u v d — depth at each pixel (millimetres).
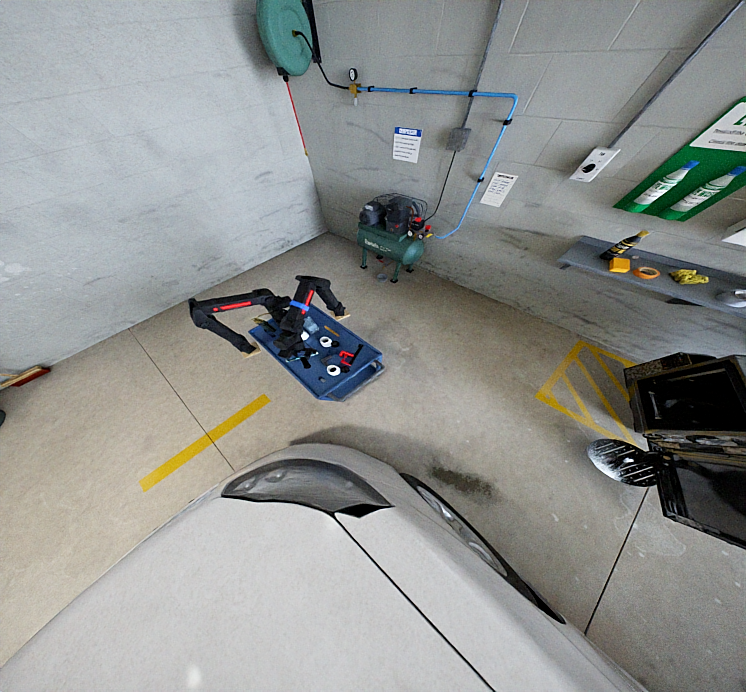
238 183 1887
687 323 1287
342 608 519
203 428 1576
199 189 1743
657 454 1164
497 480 1293
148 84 1241
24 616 1101
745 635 933
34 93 1055
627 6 696
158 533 736
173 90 1311
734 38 642
